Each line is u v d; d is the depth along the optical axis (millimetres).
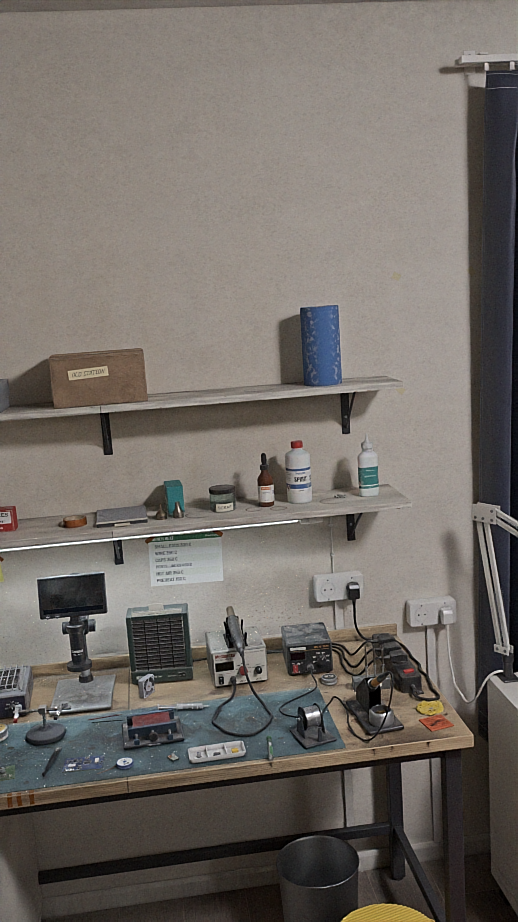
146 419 2521
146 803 2735
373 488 2506
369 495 2507
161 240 2438
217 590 2641
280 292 2507
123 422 2514
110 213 2408
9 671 2435
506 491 2562
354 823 2844
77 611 2366
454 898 2208
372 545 2681
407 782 2843
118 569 2589
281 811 2801
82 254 2417
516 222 2455
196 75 2374
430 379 2612
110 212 2407
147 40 2342
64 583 2365
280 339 2531
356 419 2604
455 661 2788
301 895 2399
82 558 2569
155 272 2451
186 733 2192
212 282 2477
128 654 2613
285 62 2398
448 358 2608
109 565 2584
